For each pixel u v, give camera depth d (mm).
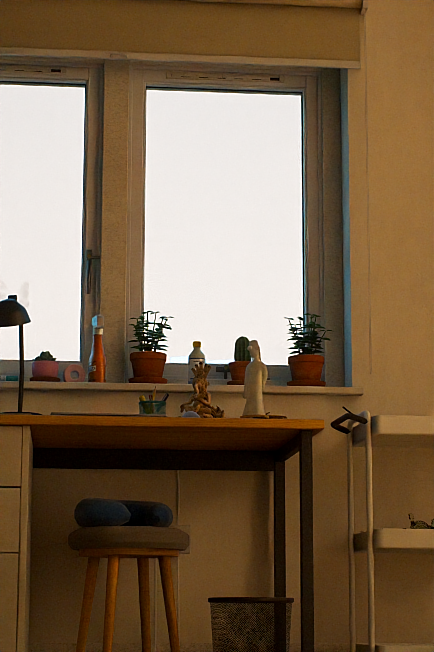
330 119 5057
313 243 5006
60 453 4530
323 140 5042
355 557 4653
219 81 5080
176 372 4878
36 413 4177
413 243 4863
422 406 4765
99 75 5041
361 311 4803
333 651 4575
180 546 4163
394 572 4657
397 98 4951
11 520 3958
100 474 4622
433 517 4701
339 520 4670
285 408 4719
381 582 4647
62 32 4858
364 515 4681
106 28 4876
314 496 4676
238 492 4655
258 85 5093
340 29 4957
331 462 4701
